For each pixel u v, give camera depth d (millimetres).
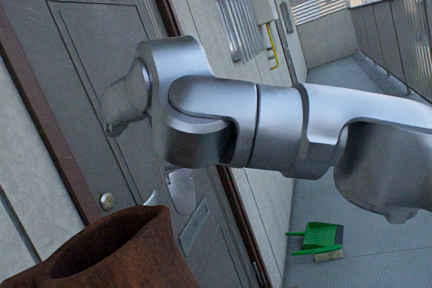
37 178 591
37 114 605
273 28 4327
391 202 221
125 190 845
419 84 3707
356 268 1797
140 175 915
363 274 1740
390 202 221
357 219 2198
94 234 334
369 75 6053
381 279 1667
